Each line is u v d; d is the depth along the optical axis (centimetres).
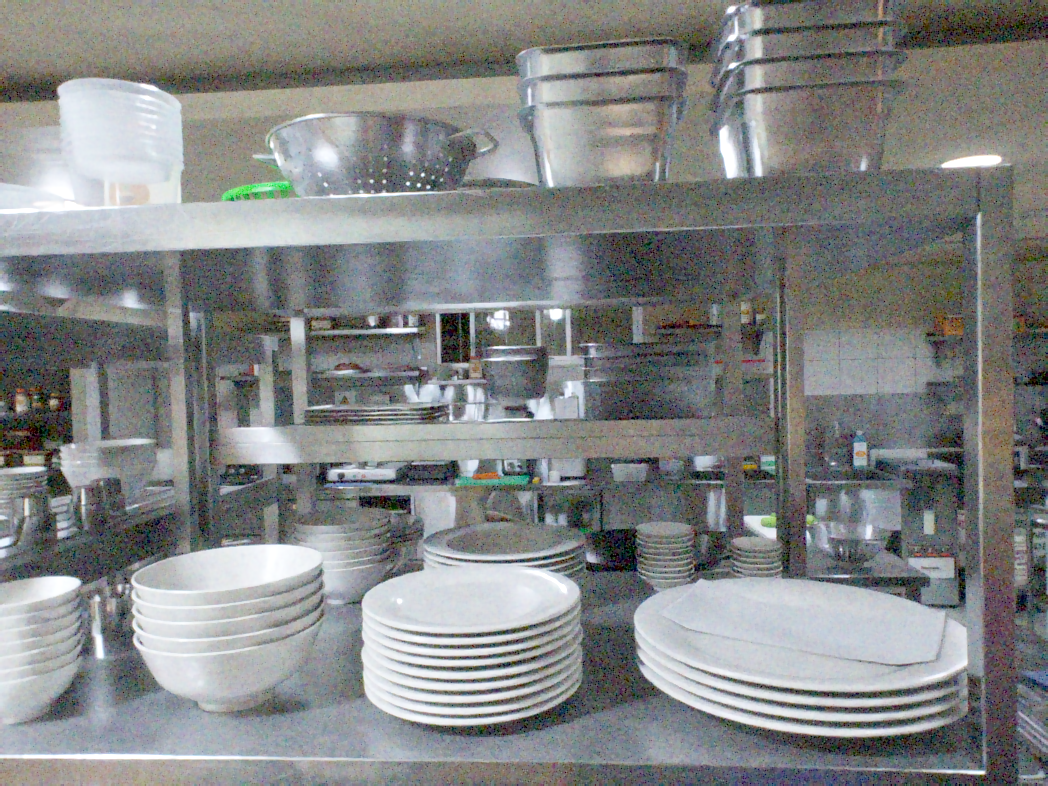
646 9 174.1
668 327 516.9
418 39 186.4
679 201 68.9
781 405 137.1
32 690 81.7
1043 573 474.0
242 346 179.6
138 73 203.6
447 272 94.2
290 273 91.5
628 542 182.1
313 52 192.5
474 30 182.3
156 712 84.9
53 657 83.2
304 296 118.3
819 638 86.1
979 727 69.0
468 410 553.3
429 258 82.3
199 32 180.3
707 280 111.0
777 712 70.8
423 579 95.2
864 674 76.6
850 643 84.3
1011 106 204.1
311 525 128.4
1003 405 67.2
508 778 72.1
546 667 80.0
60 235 74.0
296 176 85.5
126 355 134.6
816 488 467.1
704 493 475.1
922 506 484.5
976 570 68.6
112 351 130.7
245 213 72.4
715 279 110.0
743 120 76.3
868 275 527.6
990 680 68.1
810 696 71.0
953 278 523.0
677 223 69.0
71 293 107.0
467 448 142.3
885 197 67.4
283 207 72.1
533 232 70.2
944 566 484.8
